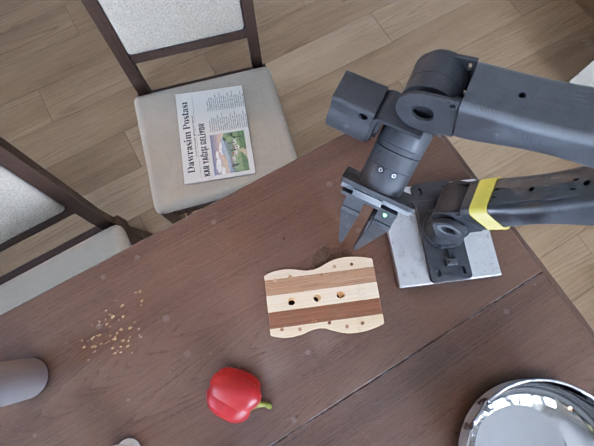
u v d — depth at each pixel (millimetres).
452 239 596
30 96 1647
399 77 1681
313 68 1692
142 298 670
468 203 524
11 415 619
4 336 652
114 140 1591
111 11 873
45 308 665
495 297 673
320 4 1788
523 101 331
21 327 656
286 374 637
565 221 427
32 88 1658
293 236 702
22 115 1622
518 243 700
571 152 326
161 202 1013
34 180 763
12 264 1448
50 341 650
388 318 663
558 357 646
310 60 1703
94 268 685
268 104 1096
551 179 436
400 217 697
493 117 334
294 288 591
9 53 1706
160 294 672
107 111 1629
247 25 1010
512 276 684
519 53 1717
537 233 1489
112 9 869
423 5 1789
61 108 1632
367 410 623
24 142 1587
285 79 1676
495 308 668
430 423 618
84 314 663
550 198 424
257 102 1097
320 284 593
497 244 699
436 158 746
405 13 1776
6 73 1678
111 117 1621
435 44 1729
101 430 613
